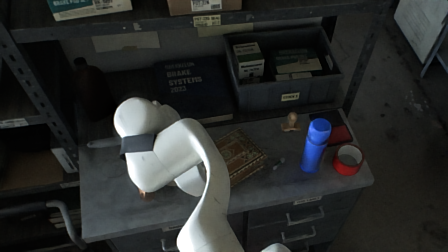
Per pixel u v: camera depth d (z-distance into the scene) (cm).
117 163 114.4
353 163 124.3
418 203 229.6
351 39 297.2
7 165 130.0
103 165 113.5
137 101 61.6
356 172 121.6
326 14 100.0
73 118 126.1
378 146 247.7
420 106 269.9
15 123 102.2
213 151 59.2
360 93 269.5
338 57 285.3
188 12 89.4
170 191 111.8
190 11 89.3
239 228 128.0
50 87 107.3
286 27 136.6
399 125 258.8
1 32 80.5
